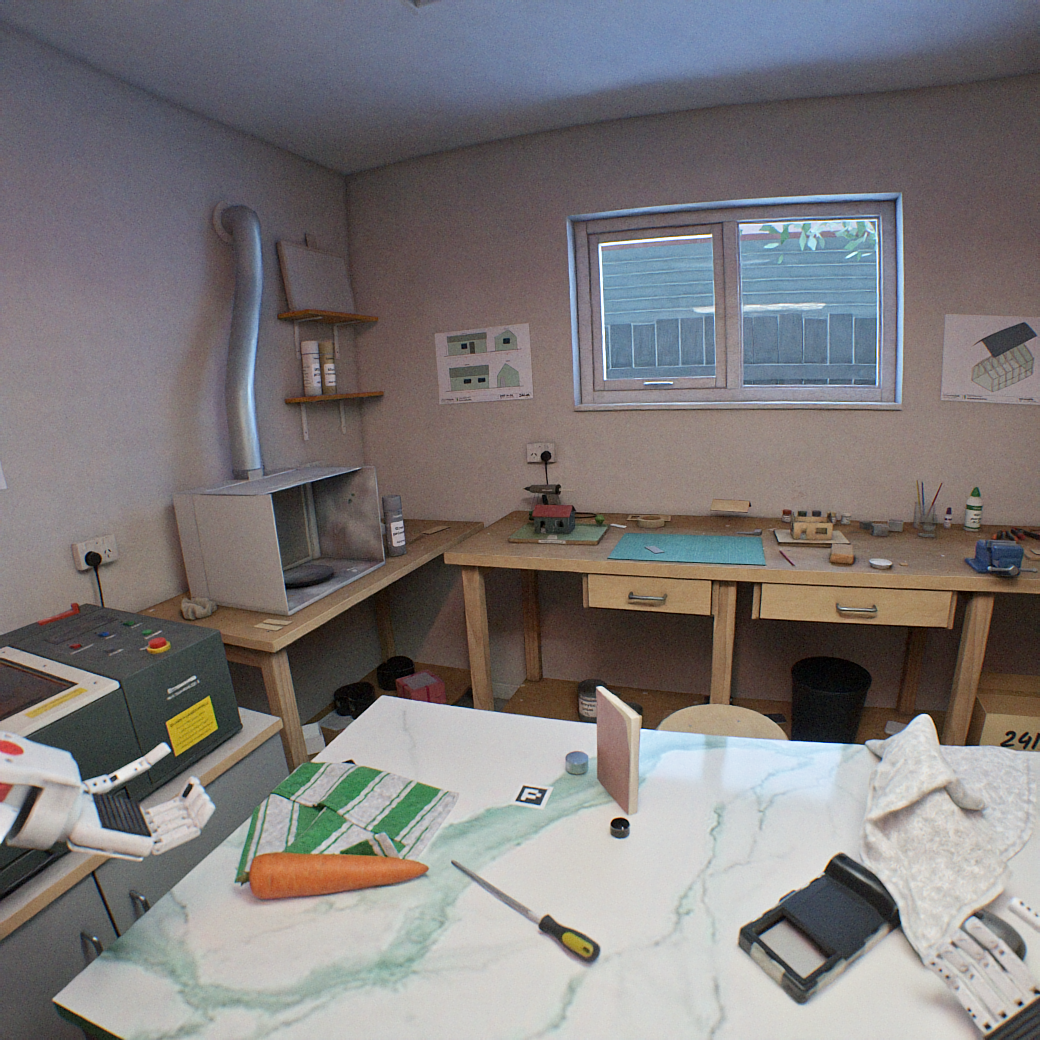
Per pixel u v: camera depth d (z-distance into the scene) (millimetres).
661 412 2197
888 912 597
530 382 2336
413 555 2058
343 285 2387
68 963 756
